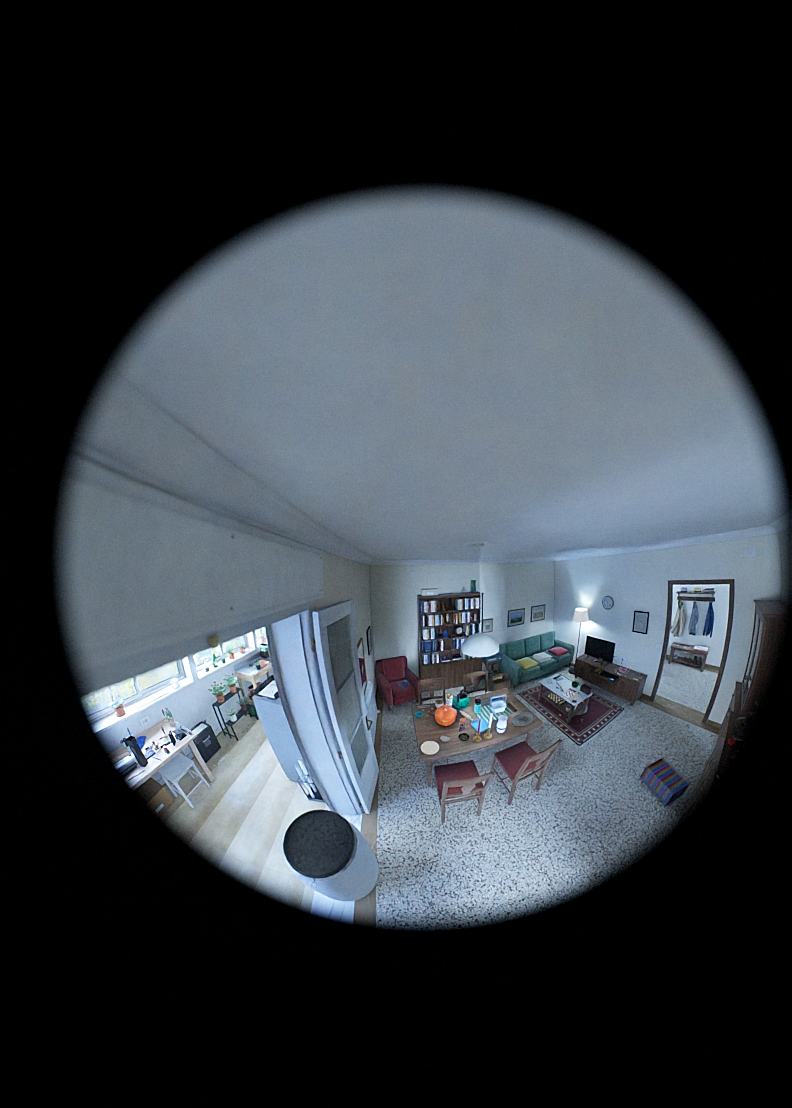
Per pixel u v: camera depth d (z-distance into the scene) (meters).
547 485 0.516
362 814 0.718
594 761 0.859
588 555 3.155
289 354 0.115
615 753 0.798
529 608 4.083
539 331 0.096
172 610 0.155
